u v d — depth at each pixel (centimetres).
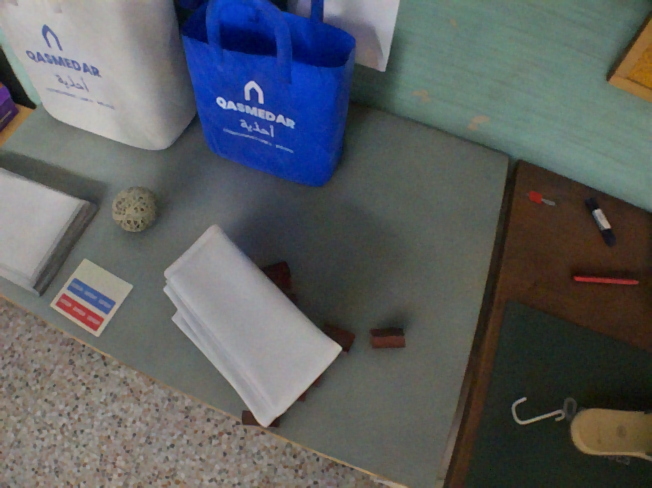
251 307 51.0
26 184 64.2
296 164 66.0
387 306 60.9
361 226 67.2
